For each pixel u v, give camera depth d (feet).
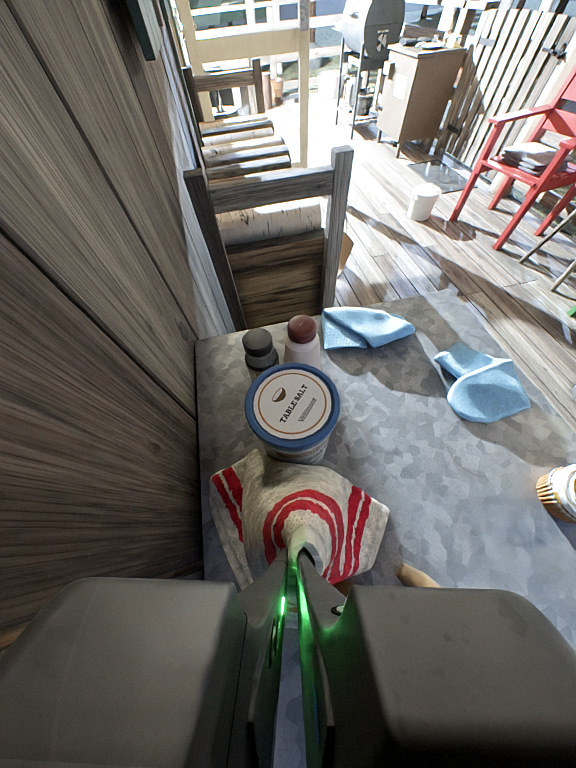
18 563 0.343
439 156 9.279
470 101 7.695
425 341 1.359
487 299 5.382
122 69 1.278
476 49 7.198
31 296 0.457
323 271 2.670
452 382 1.221
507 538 0.889
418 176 8.533
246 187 1.830
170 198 1.700
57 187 0.589
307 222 2.516
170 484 0.819
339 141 10.610
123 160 1.017
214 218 1.951
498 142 7.185
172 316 1.199
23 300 0.439
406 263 6.162
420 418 1.136
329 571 0.660
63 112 0.676
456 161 9.091
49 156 0.585
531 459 1.020
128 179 1.025
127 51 1.451
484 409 1.110
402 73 8.042
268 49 6.170
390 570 0.861
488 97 7.175
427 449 1.064
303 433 0.655
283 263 2.677
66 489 0.441
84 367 0.550
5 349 0.390
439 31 8.250
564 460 1.011
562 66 5.557
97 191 0.764
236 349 1.404
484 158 5.797
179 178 2.210
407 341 1.366
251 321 3.181
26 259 0.463
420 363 1.288
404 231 6.879
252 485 0.728
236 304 2.706
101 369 0.605
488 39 6.838
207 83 3.981
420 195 6.597
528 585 0.820
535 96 6.138
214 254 2.191
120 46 1.337
